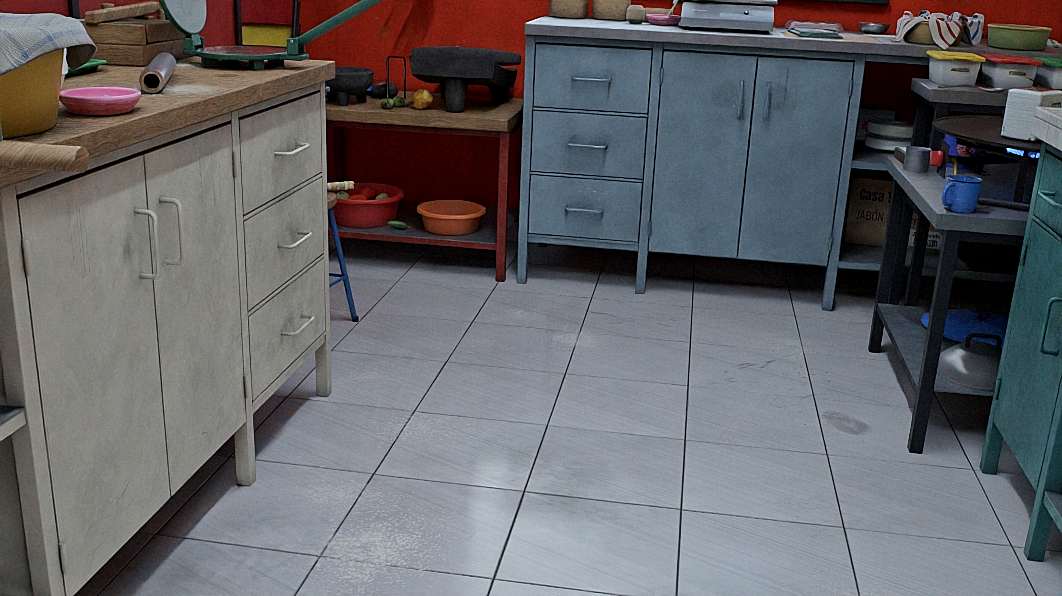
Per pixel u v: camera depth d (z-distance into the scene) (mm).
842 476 2405
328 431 2521
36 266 1429
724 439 2568
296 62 2407
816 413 2735
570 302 3518
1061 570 2056
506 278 3745
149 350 1762
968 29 3295
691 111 3411
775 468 2431
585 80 3400
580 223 3588
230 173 2016
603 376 2918
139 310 1717
